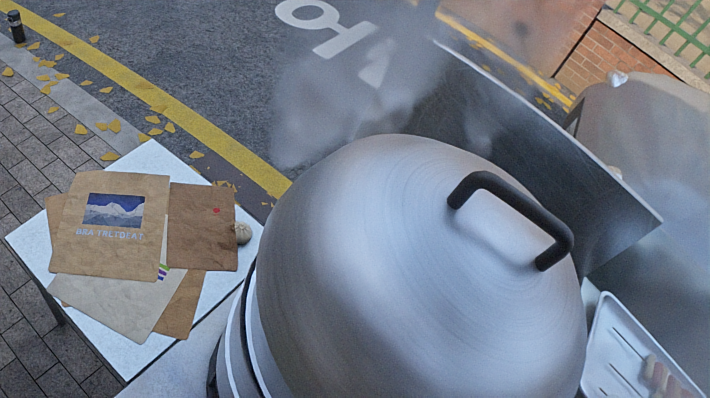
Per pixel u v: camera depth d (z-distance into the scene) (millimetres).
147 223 882
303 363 303
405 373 248
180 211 897
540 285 237
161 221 884
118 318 783
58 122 1798
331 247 298
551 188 417
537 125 392
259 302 358
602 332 386
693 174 659
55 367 1267
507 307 233
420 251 262
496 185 232
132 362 744
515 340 226
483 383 227
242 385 467
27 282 1414
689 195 628
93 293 808
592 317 399
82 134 1752
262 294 353
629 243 347
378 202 289
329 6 2338
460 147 509
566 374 228
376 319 263
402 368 249
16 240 879
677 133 763
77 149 1709
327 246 301
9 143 1747
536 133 398
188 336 763
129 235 869
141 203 908
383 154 326
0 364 1274
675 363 332
